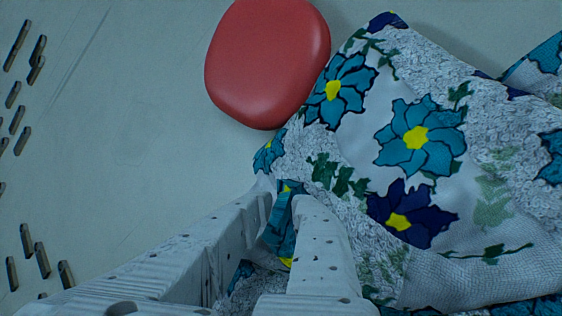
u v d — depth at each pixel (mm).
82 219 333
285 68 190
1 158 470
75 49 377
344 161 157
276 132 212
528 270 89
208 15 259
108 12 344
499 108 122
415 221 128
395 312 133
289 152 180
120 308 52
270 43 198
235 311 171
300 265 75
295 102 189
